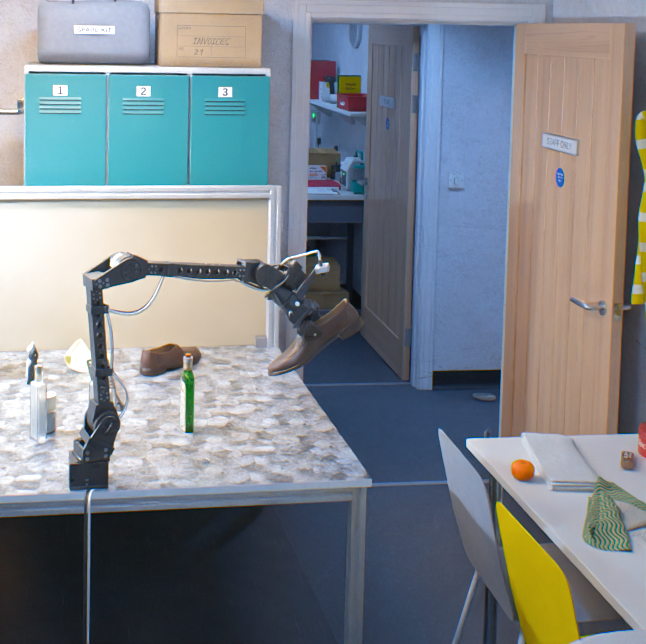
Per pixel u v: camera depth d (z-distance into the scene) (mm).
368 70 6790
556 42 4157
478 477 2773
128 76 3917
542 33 4283
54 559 3484
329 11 4441
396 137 6201
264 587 3333
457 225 5864
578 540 2609
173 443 2986
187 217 3860
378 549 4074
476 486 2813
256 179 3999
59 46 3999
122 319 3853
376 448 5058
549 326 4211
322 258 7297
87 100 3906
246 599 3261
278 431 3089
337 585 3804
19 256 3784
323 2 4431
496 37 5812
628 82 3653
